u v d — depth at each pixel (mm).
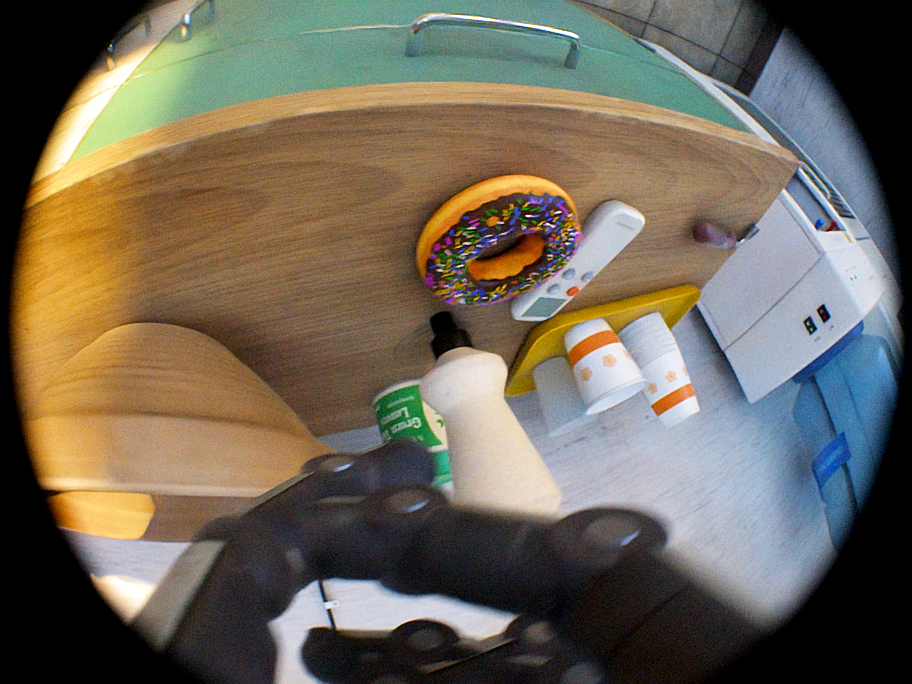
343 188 194
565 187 245
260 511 56
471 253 222
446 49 249
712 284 654
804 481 569
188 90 185
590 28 404
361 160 183
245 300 237
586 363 410
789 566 461
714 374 675
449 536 54
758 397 574
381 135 174
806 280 447
